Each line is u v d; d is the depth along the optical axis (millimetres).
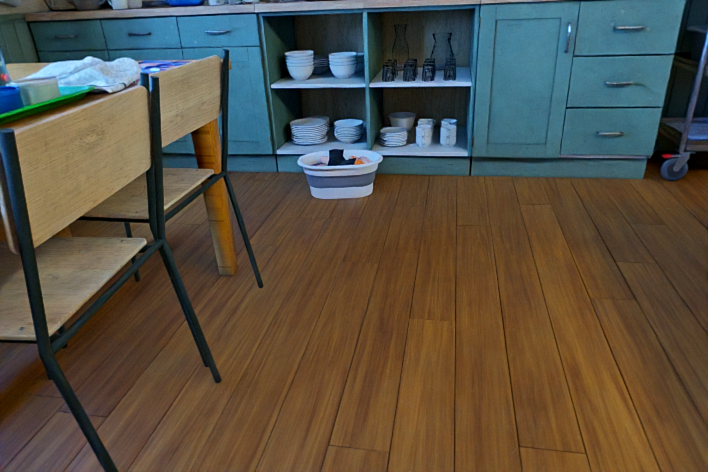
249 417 1299
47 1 2997
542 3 2368
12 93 986
